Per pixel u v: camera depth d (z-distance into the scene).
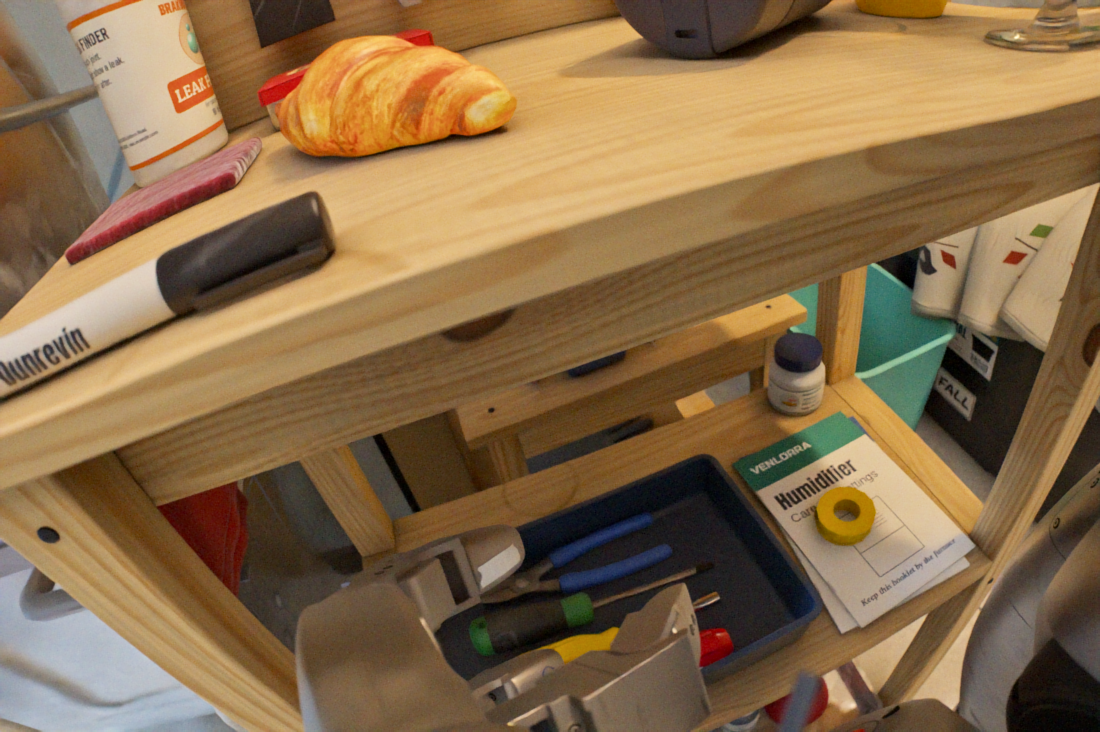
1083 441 0.694
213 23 0.333
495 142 0.192
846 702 0.715
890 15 0.309
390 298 0.131
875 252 0.237
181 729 0.830
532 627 0.467
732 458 0.607
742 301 0.230
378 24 0.373
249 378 0.131
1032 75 0.182
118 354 0.132
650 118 0.183
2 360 0.121
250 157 0.258
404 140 0.203
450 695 0.111
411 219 0.152
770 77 0.206
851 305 0.599
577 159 0.163
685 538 0.540
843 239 0.228
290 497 0.742
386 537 0.588
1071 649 0.123
